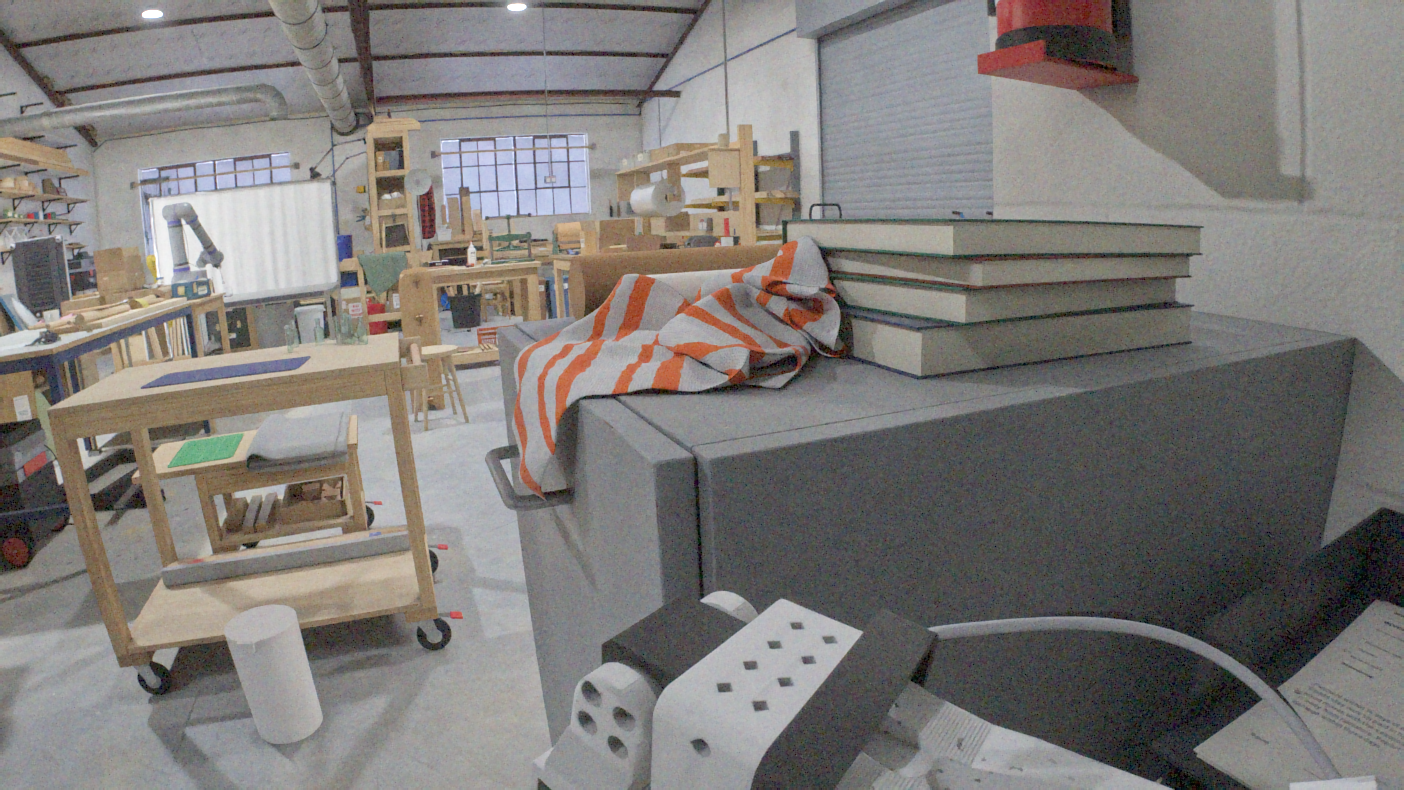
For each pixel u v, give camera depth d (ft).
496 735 5.255
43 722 4.800
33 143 22.709
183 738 4.896
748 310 1.537
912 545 1.061
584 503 1.320
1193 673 1.206
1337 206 1.637
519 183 40.664
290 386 5.348
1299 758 1.072
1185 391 1.286
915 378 1.277
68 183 27.709
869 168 22.885
